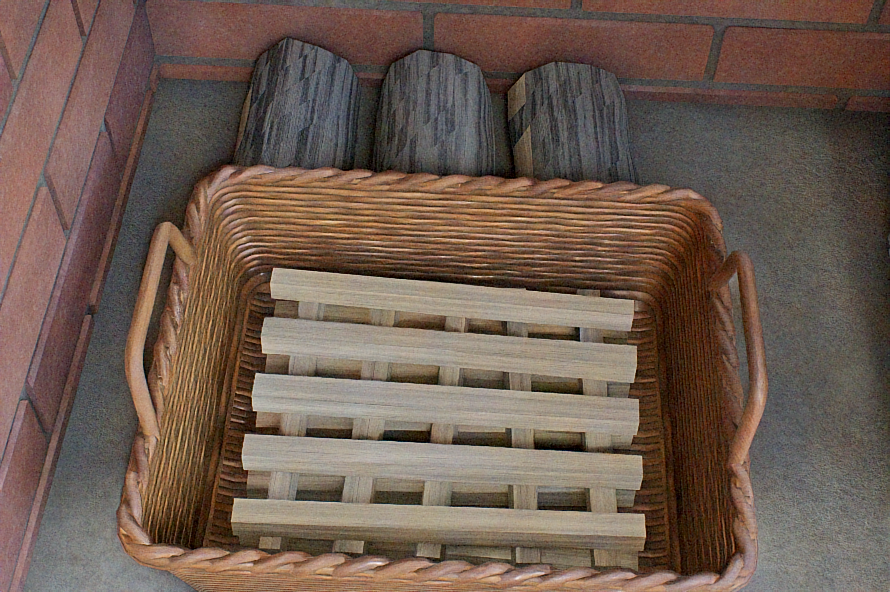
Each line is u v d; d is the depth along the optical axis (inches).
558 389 34.06
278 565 26.98
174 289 31.37
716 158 40.04
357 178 33.85
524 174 37.94
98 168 35.28
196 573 28.16
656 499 32.33
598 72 39.39
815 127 40.96
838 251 37.80
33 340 30.61
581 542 30.01
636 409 31.96
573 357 32.75
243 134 37.98
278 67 38.99
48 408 31.99
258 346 35.08
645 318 35.81
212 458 32.45
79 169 33.56
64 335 32.99
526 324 34.27
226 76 41.60
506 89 41.49
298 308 34.39
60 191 32.09
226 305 34.55
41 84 30.32
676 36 39.30
